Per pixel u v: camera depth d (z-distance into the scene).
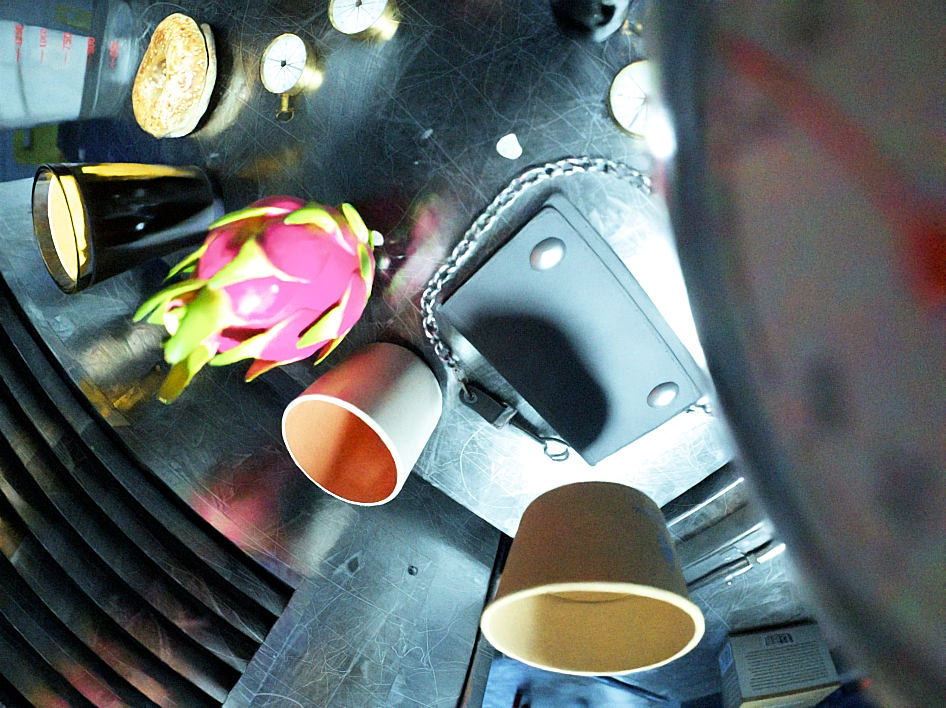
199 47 0.153
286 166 0.205
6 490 0.107
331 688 0.170
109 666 0.098
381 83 0.170
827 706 0.694
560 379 0.210
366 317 0.241
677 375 0.191
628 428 0.213
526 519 0.154
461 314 0.208
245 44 0.170
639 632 0.136
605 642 0.142
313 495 0.263
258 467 0.249
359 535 0.263
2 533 0.096
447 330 0.231
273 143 0.199
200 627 0.144
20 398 0.138
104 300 0.238
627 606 0.152
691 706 1.157
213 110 0.196
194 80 0.163
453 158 0.183
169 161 0.222
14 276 0.167
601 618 0.154
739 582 0.233
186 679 0.118
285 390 0.318
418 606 0.246
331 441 0.237
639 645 0.131
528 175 0.178
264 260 0.124
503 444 0.260
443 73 0.162
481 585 0.295
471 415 0.255
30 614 0.087
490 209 0.191
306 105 0.184
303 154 0.199
